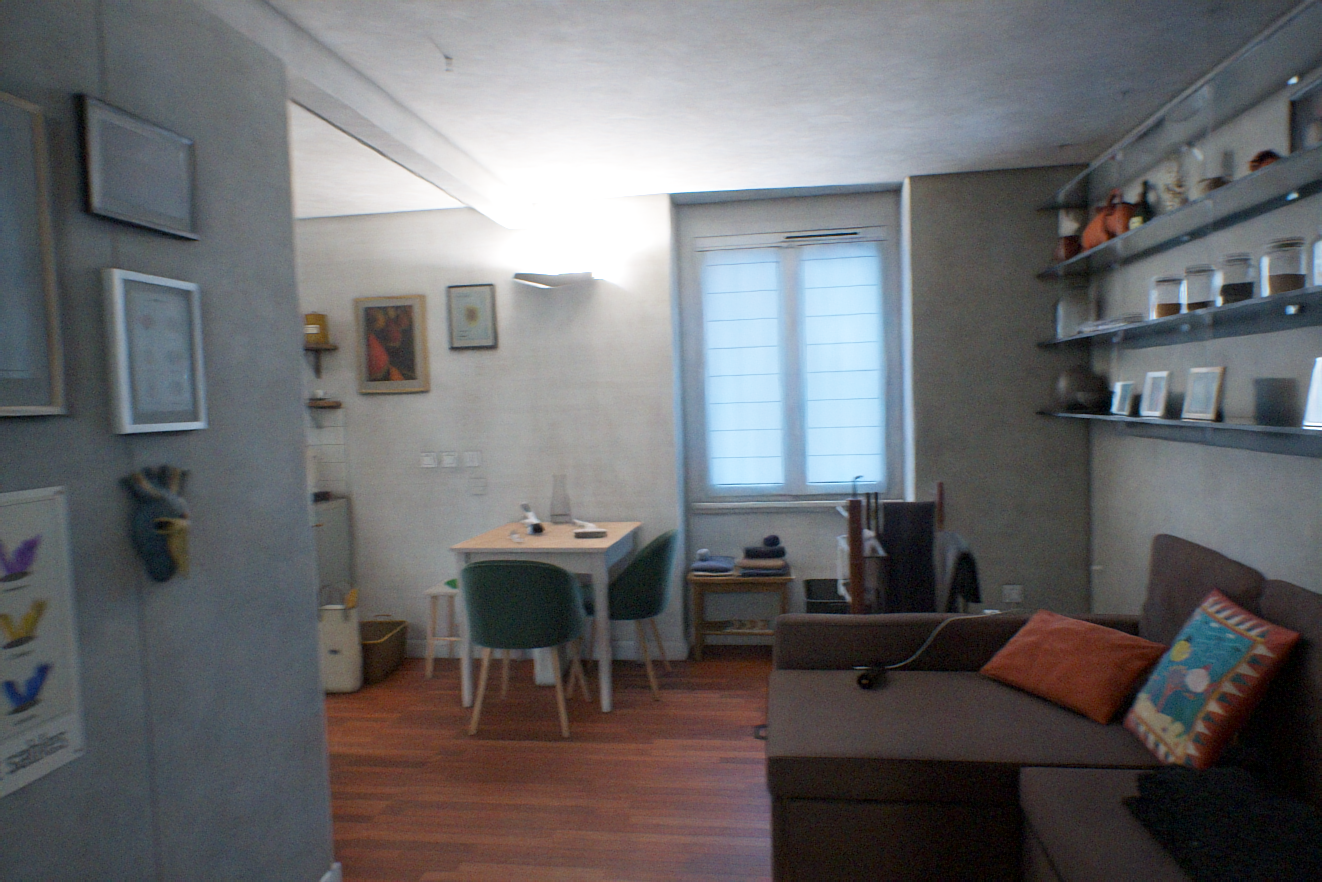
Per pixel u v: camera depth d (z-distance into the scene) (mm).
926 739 2382
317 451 4847
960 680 2851
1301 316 2505
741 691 4096
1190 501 3226
